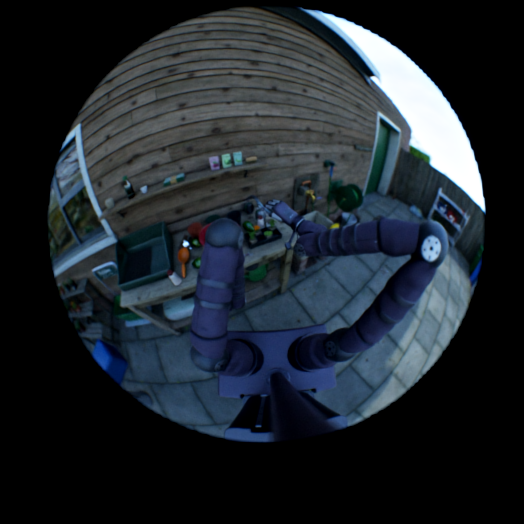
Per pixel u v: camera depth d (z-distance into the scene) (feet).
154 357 2.518
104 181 1.898
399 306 0.544
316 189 5.756
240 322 4.286
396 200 11.559
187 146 2.820
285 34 1.516
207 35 0.979
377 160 9.871
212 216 3.808
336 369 2.630
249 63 2.100
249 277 4.718
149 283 2.373
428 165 6.991
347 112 4.326
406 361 1.631
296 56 2.245
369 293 4.739
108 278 2.911
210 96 2.348
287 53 2.113
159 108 1.905
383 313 0.624
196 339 0.795
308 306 4.707
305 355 1.068
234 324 4.214
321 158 5.083
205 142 2.990
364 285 5.090
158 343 3.064
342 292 5.003
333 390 1.967
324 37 1.575
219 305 0.913
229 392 0.834
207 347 0.782
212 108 2.566
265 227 3.685
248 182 4.212
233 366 0.891
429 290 3.703
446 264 4.331
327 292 5.092
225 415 1.283
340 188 5.915
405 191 10.699
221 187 3.877
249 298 4.318
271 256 3.445
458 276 2.950
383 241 0.734
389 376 1.517
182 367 2.585
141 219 3.028
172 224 3.531
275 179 4.617
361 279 5.350
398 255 0.660
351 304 4.523
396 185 11.559
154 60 0.892
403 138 8.757
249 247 3.309
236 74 2.222
